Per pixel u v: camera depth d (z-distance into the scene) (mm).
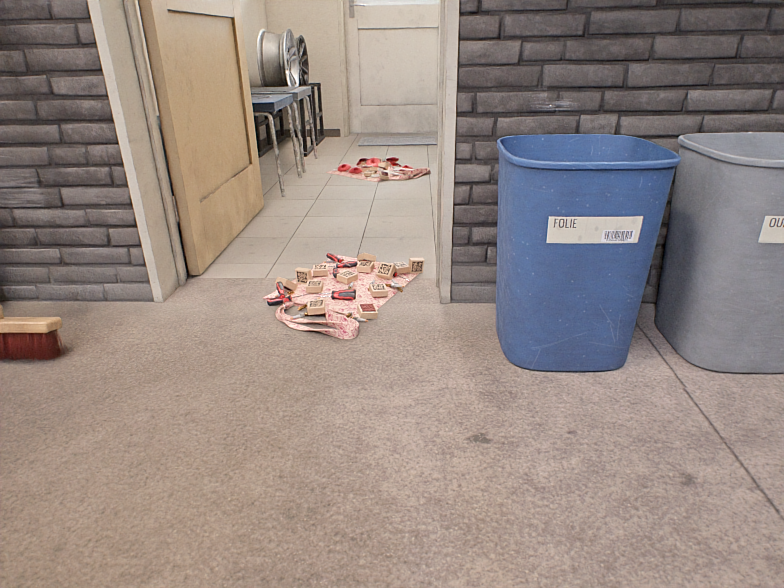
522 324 1302
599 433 1132
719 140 1413
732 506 951
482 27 1374
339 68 4498
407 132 4844
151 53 1622
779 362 1299
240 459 1079
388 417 1192
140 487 1014
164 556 877
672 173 1140
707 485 997
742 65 1388
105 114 1503
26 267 1715
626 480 1011
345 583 828
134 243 1661
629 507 953
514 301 1297
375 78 4679
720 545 879
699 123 1451
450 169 1526
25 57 1452
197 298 1766
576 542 889
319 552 879
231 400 1258
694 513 939
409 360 1403
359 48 4586
